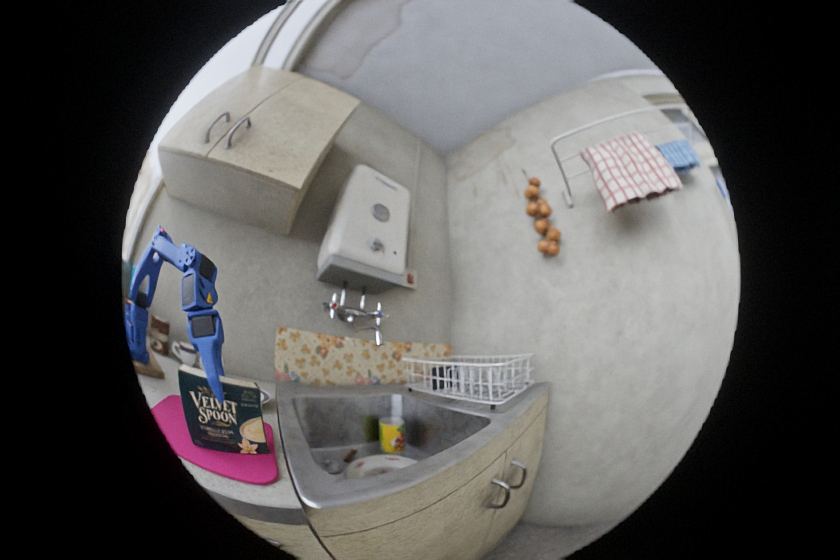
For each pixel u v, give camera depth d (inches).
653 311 13.17
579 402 17.94
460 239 44.17
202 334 3.51
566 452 15.39
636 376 12.66
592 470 10.22
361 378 23.53
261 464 2.74
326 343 21.65
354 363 23.54
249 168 9.78
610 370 16.24
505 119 41.82
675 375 6.92
